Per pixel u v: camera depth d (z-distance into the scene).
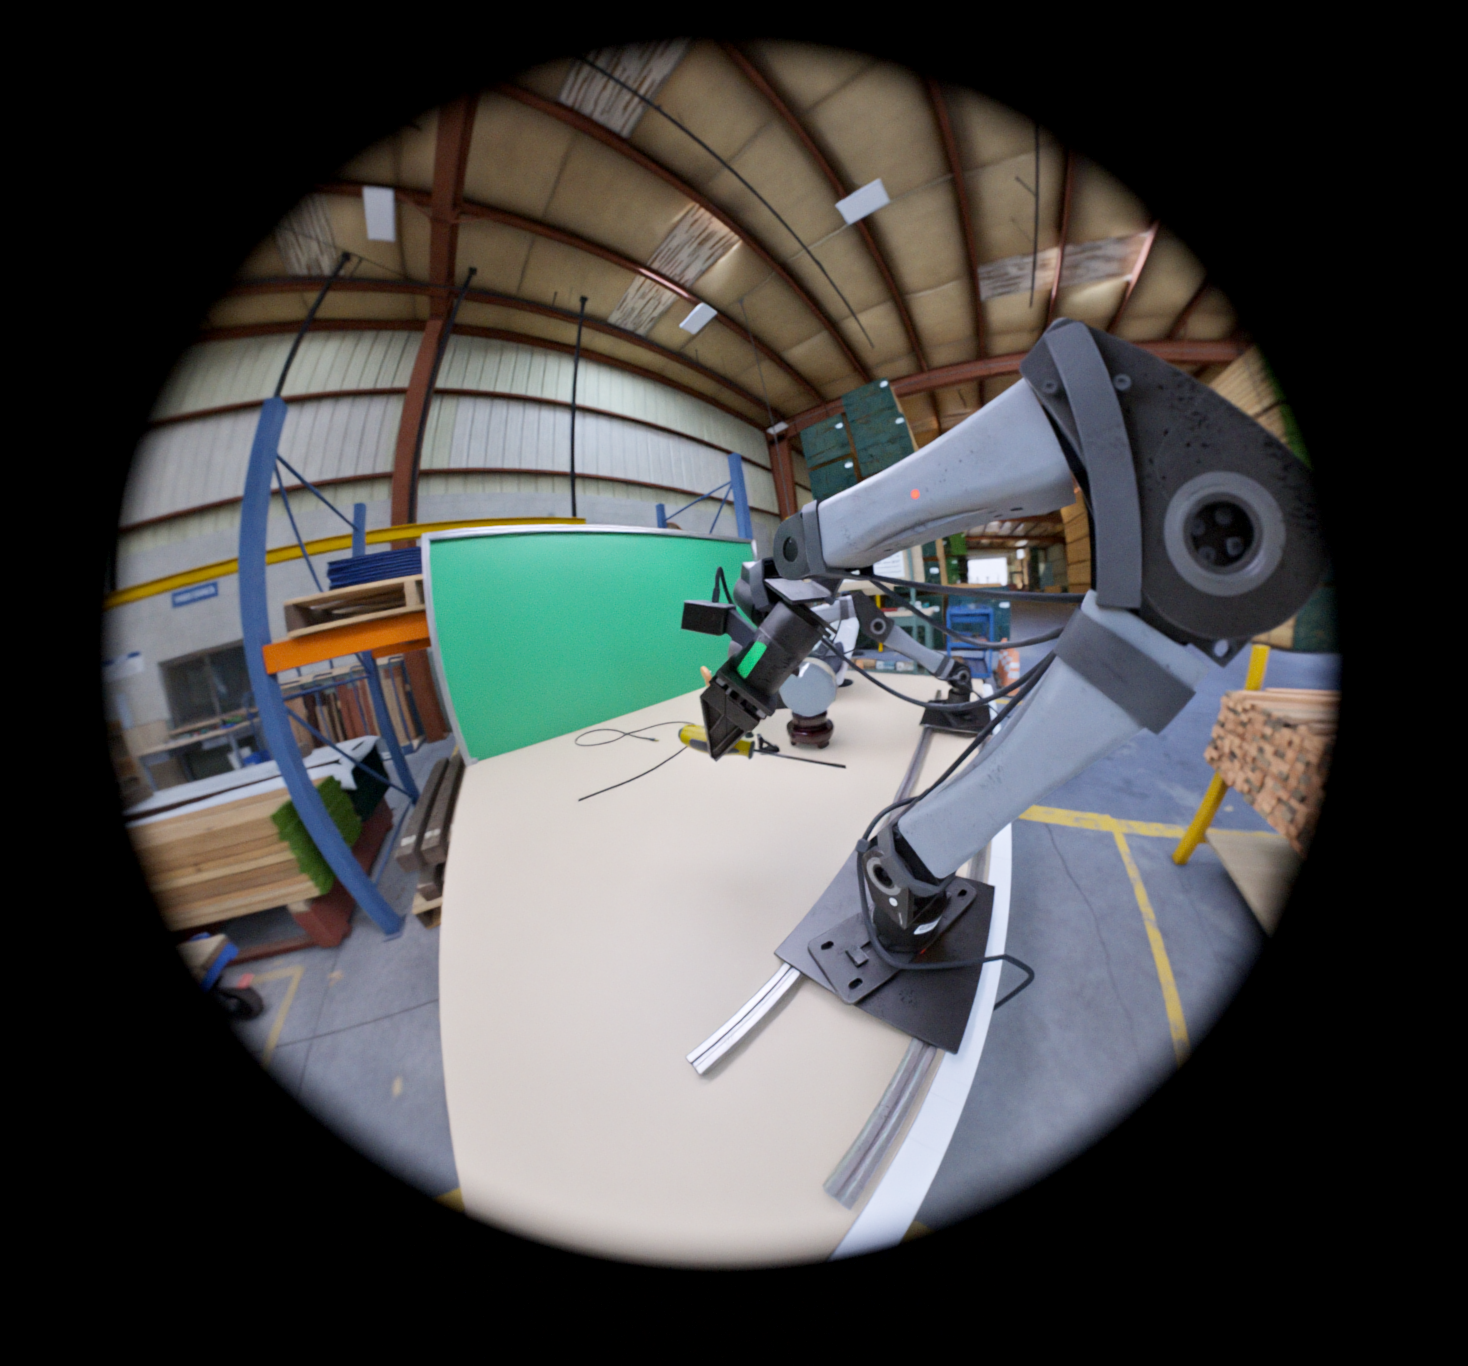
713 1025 0.121
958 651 3.946
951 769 0.171
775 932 0.219
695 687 1.273
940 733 0.557
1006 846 0.221
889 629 0.572
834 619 0.620
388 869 0.668
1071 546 7.510
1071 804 0.664
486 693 0.696
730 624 0.298
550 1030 0.096
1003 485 0.073
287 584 1.083
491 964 0.145
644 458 5.082
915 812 0.147
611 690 0.999
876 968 0.134
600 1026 0.111
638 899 0.276
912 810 0.154
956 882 0.187
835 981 0.133
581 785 0.562
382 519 2.011
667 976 0.173
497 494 3.175
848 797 0.433
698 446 6.090
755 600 0.305
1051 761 0.069
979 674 2.220
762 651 0.279
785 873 0.303
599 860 0.344
